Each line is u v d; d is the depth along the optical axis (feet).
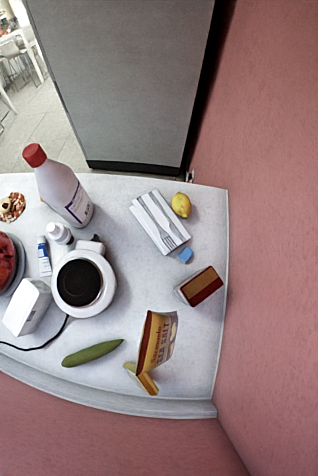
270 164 0.913
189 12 1.161
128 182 1.682
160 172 4.914
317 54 0.346
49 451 0.433
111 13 1.212
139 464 0.484
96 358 1.160
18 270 1.369
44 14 1.044
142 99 2.728
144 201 1.553
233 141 1.538
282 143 0.775
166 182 1.689
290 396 0.443
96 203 1.615
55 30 1.332
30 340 1.247
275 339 0.678
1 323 1.266
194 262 1.479
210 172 2.394
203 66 3.232
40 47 1.551
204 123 3.007
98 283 1.207
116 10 1.174
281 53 0.583
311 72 0.425
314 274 0.534
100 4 1.066
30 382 0.974
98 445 0.580
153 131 3.488
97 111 3.034
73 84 2.383
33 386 0.960
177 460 0.523
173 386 1.185
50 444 0.482
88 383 1.171
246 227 1.208
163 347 1.003
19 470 0.261
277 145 0.825
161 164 4.564
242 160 1.332
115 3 1.073
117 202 1.620
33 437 0.482
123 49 1.792
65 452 0.463
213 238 1.540
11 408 0.624
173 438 0.714
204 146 2.912
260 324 0.837
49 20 1.153
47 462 0.362
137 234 1.538
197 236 1.542
